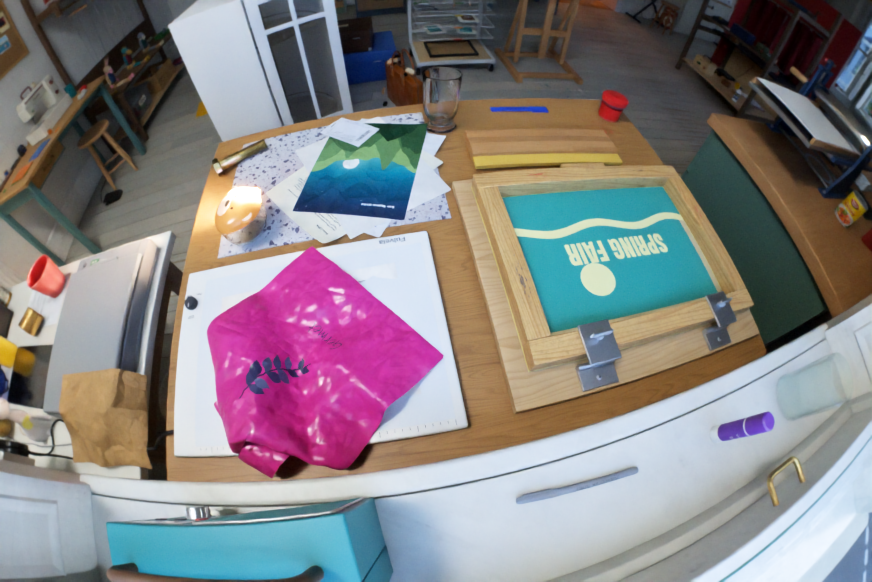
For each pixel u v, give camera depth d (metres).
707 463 0.314
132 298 0.583
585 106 0.803
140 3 1.952
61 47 1.207
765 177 0.646
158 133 2.152
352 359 0.447
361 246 0.560
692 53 3.182
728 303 0.471
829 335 0.376
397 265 0.543
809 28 1.425
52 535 0.180
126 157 1.812
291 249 0.577
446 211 0.612
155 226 1.678
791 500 0.205
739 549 0.186
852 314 0.327
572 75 2.368
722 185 0.825
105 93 1.469
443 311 0.510
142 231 1.664
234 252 0.570
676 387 0.467
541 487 0.315
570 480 0.317
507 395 0.468
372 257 0.550
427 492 0.314
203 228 0.602
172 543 0.174
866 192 0.723
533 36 2.822
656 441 0.331
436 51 2.293
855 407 0.283
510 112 0.769
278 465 0.374
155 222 1.693
